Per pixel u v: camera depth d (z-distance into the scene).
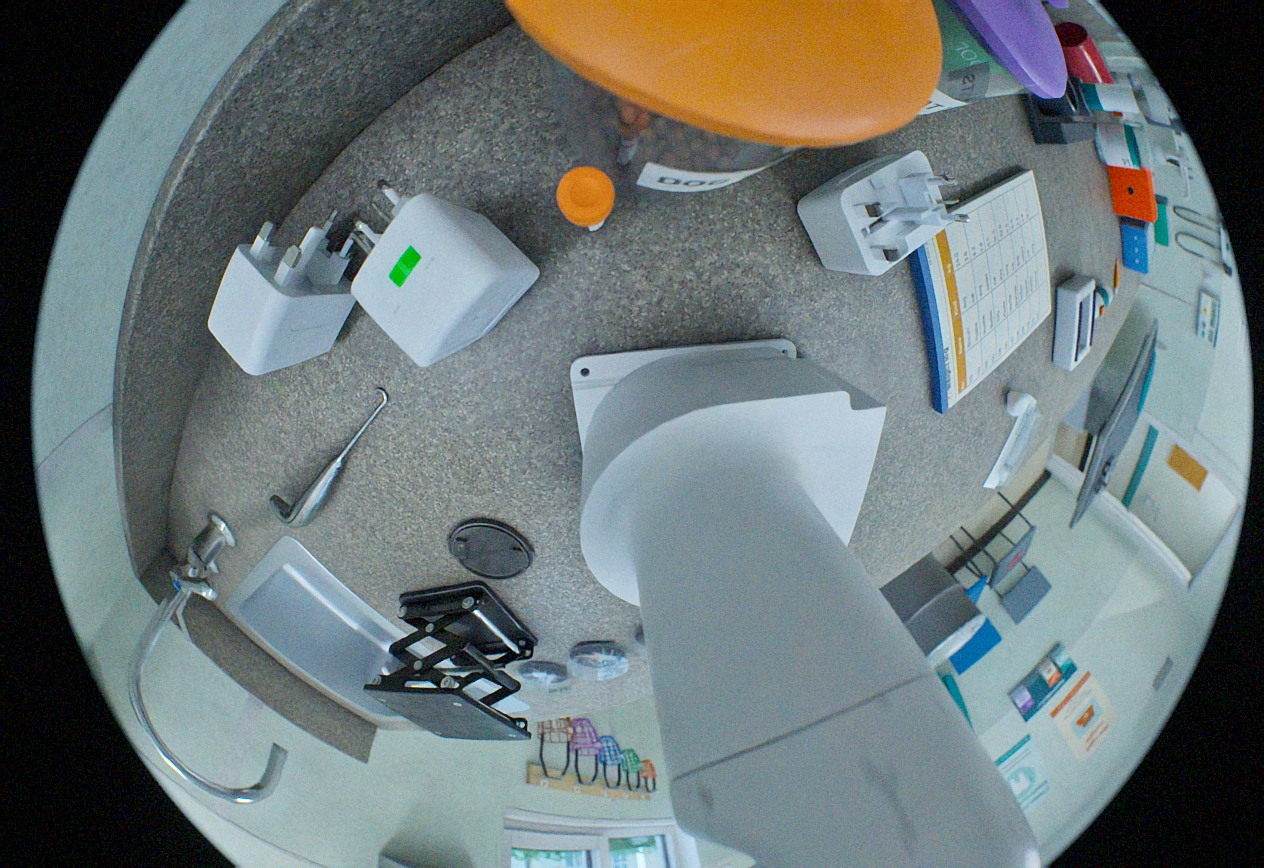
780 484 0.122
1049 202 0.167
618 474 0.134
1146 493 1.042
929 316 0.195
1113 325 0.247
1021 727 0.759
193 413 0.158
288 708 0.285
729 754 0.050
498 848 0.390
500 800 0.529
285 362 0.117
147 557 0.146
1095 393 0.816
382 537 0.227
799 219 0.172
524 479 0.218
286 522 0.186
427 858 0.247
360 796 0.275
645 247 0.172
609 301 0.181
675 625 0.088
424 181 0.142
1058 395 0.270
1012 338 0.210
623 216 0.164
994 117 0.137
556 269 0.171
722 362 0.173
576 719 0.952
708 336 0.195
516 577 0.247
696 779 0.050
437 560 0.240
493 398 0.195
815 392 0.132
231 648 0.252
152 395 0.091
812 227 0.165
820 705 0.050
